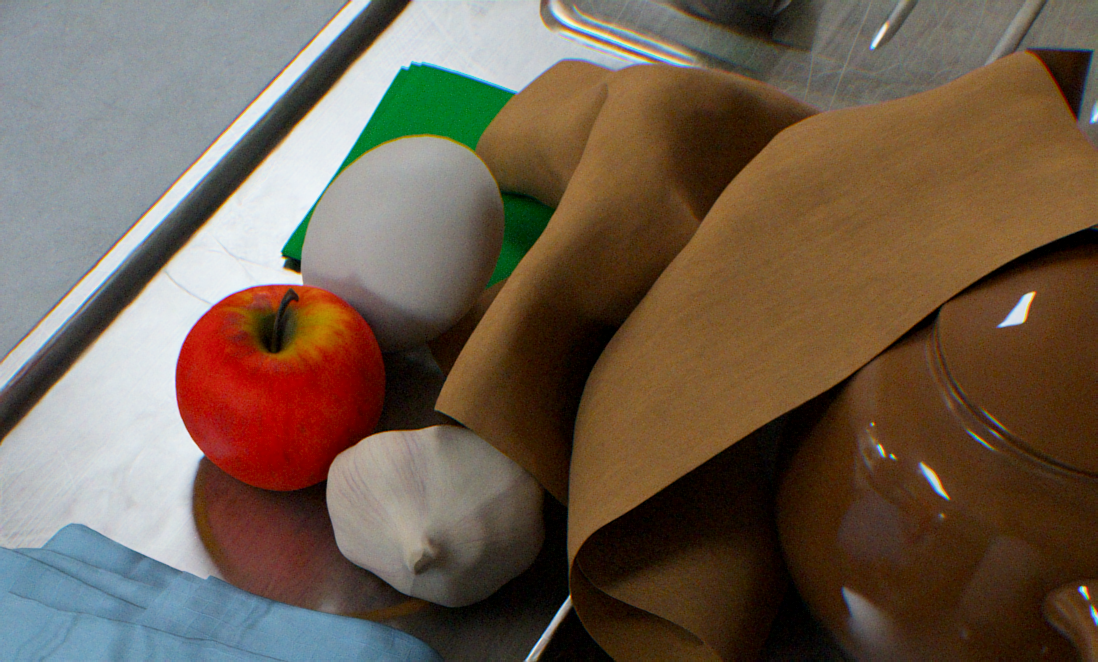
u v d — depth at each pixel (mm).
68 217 1920
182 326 596
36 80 2051
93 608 519
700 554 490
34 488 558
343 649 498
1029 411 406
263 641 505
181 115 2010
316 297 519
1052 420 404
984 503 410
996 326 417
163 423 572
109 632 508
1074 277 419
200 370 515
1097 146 637
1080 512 404
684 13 678
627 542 497
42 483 559
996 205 446
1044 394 406
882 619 442
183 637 504
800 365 451
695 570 487
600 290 501
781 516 472
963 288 428
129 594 525
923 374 427
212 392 513
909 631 437
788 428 474
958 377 416
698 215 534
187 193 616
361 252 531
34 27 2106
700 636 473
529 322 489
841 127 493
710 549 491
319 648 500
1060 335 409
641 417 472
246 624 511
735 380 460
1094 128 643
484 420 485
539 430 504
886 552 431
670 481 457
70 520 550
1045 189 442
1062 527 405
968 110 470
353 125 651
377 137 639
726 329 469
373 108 656
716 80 546
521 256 593
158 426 571
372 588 532
